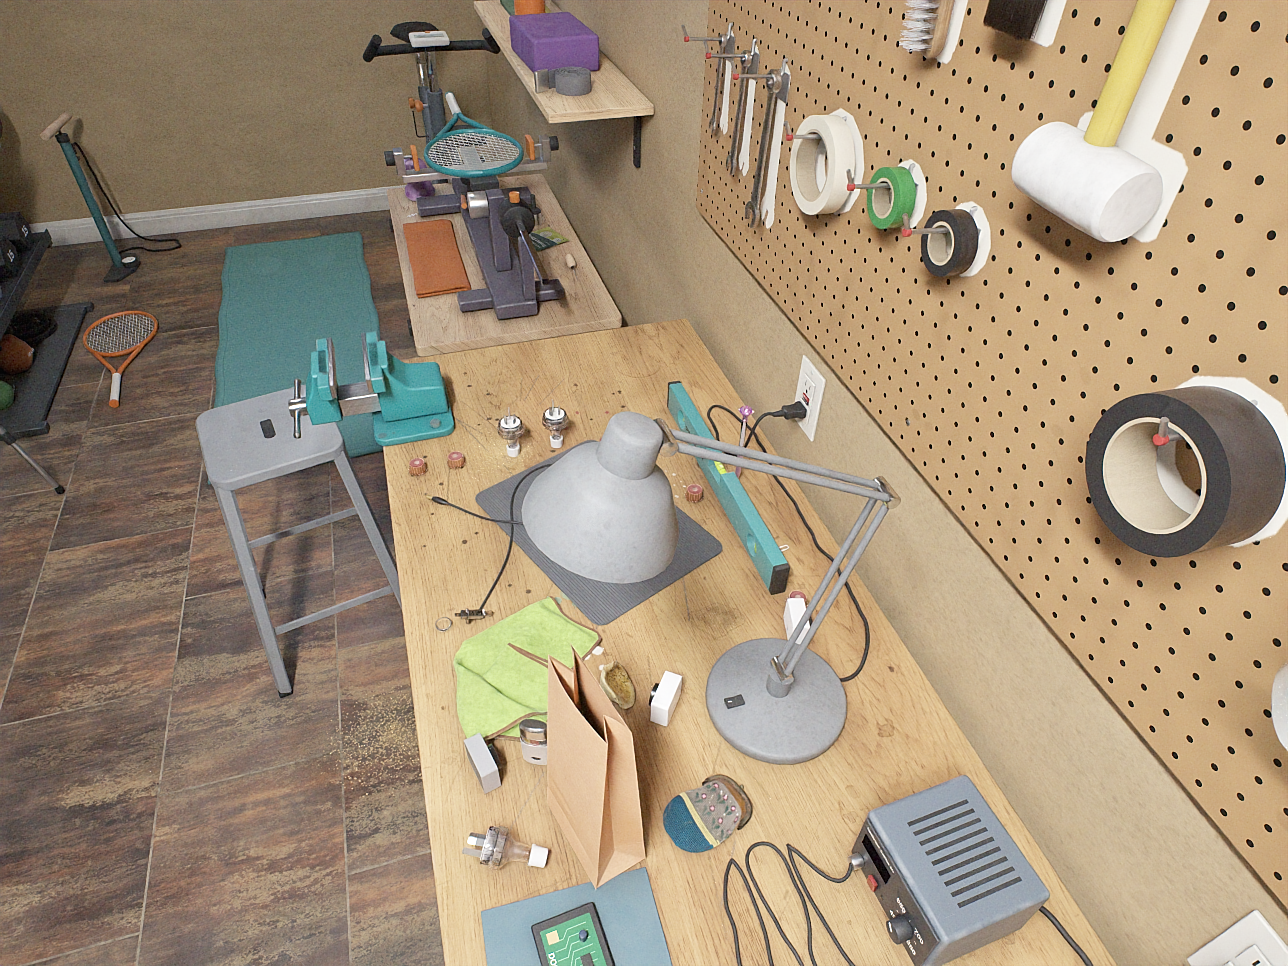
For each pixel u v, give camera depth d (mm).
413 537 1174
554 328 1946
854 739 947
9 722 1930
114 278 3504
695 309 1645
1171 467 609
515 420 1269
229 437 1724
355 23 3549
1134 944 776
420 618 1065
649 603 1092
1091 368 666
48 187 3600
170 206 3803
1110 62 593
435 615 1069
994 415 793
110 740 1902
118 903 1635
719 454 659
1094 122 572
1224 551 580
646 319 2006
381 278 3574
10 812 1768
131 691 2002
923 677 1013
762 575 1122
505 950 770
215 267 3622
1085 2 604
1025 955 778
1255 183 510
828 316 1074
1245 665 581
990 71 710
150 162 3659
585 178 2340
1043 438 734
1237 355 543
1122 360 635
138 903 1636
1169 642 642
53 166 3553
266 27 3460
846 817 877
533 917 792
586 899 806
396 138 3911
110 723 1935
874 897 816
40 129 3450
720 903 809
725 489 1203
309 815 1780
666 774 910
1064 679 802
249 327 3240
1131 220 573
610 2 1798
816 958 773
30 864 1687
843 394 1124
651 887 819
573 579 1117
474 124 2373
